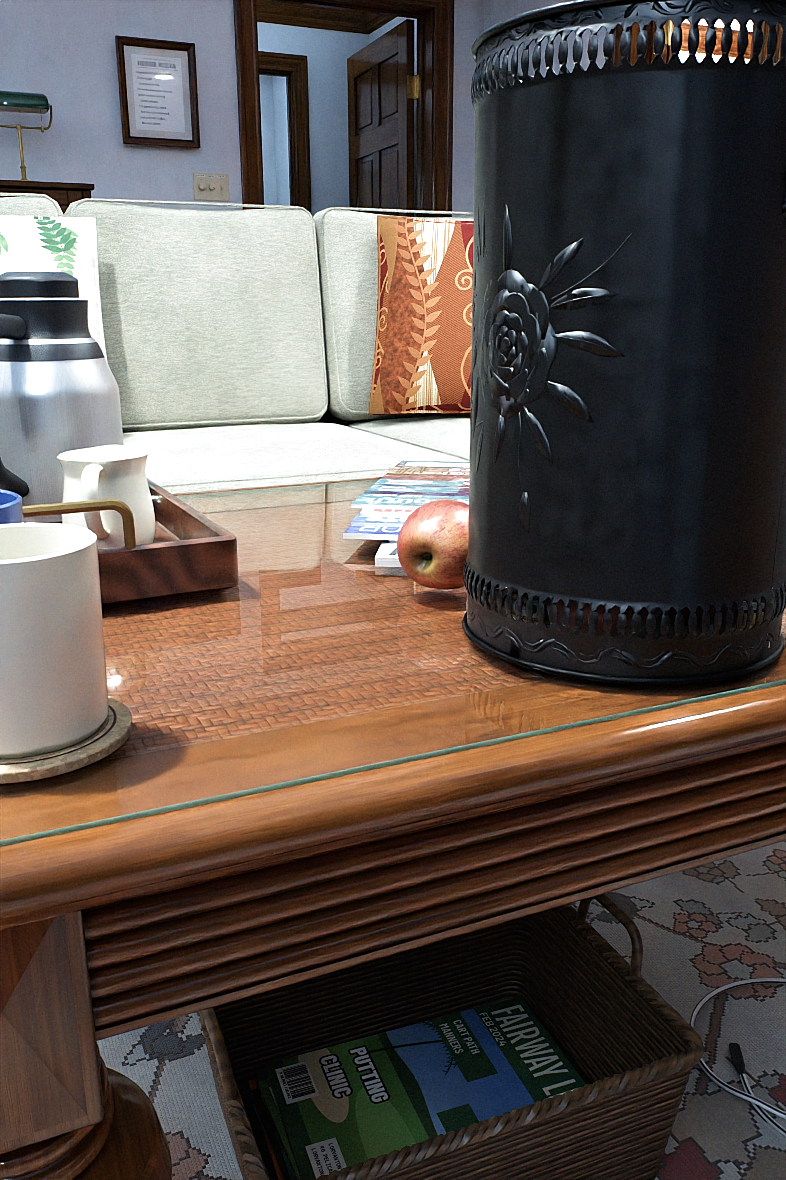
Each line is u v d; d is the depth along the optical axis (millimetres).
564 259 508
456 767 457
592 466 528
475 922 558
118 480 781
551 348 524
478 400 585
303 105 5837
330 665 611
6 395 844
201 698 560
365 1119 869
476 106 556
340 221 2211
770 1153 866
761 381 518
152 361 2044
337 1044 977
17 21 3949
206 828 408
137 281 2021
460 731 508
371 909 522
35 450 856
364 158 5473
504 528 574
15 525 496
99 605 472
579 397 522
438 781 450
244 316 2097
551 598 558
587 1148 773
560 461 536
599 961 918
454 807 454
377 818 436
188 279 2049
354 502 929
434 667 606
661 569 535
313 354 2202
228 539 734
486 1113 875
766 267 500
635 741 492
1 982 432
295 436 1888
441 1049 950
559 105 491
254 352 2118
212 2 4224
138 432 2004
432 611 717
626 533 532
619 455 522
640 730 497
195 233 2070
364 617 704
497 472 572
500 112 522
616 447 521
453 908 547
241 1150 696
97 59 4100
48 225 1839
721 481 525
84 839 395
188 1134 889
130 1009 477
